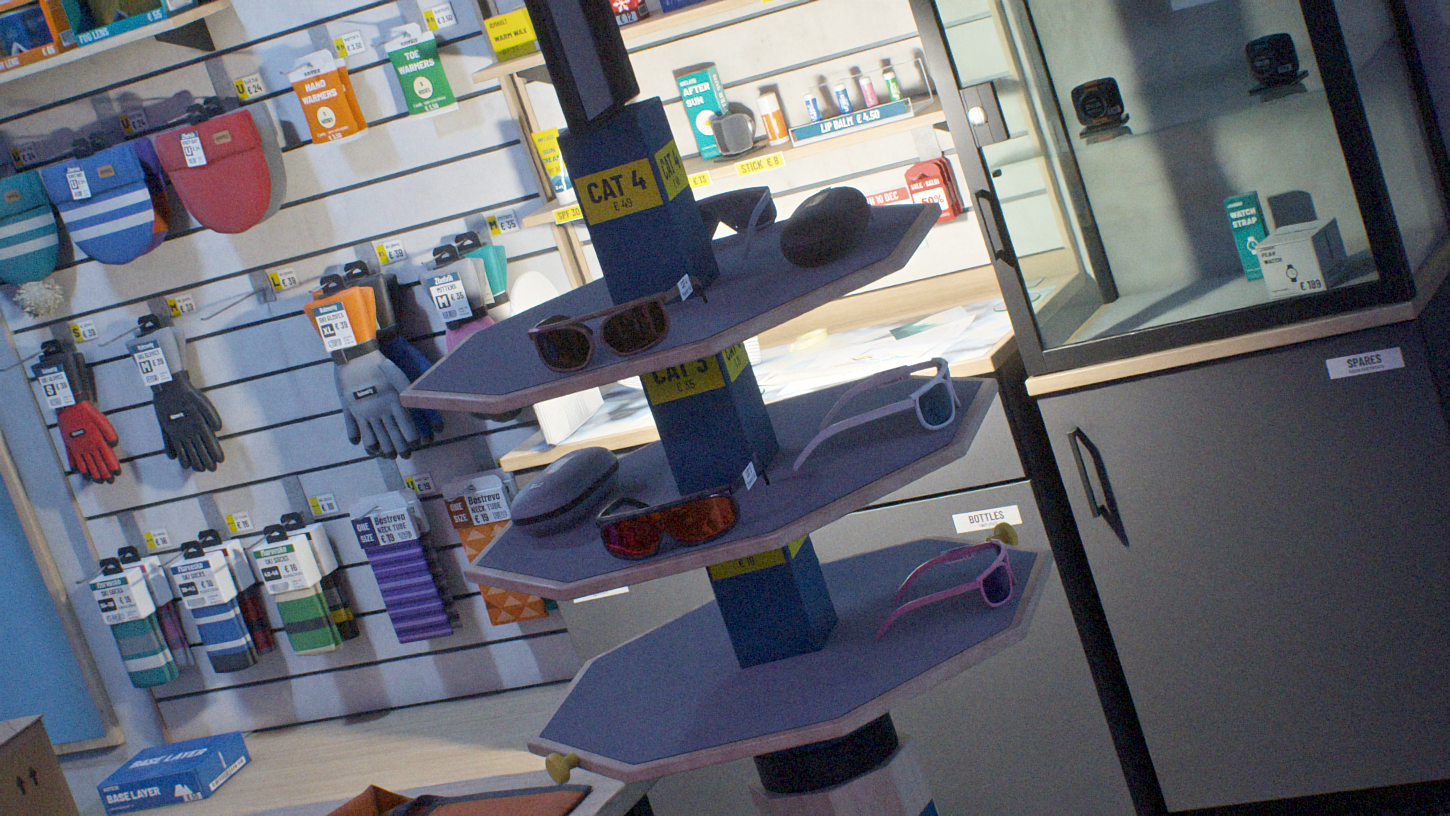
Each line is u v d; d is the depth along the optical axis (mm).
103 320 5702
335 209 5380
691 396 2741
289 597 5581
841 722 2574
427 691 5671
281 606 5599
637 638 3023
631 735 2727
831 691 2659
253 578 5739
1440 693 4348
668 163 2719
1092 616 4580
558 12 2637
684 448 2757
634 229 2706
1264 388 4304
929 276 4912
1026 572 2805
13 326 5805
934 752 4712
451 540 5523
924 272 4913
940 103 4677
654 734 2707
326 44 5264
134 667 5819
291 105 5344
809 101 4745
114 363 5727
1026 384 4455
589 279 5195
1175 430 4387
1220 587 4443
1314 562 4363
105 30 5271
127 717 6057
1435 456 4227
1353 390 4246
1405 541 4291
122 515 5848
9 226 5638
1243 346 4285
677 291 2562
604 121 2689
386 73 5233
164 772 5588
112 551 5895
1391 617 4341
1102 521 4490
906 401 2666
